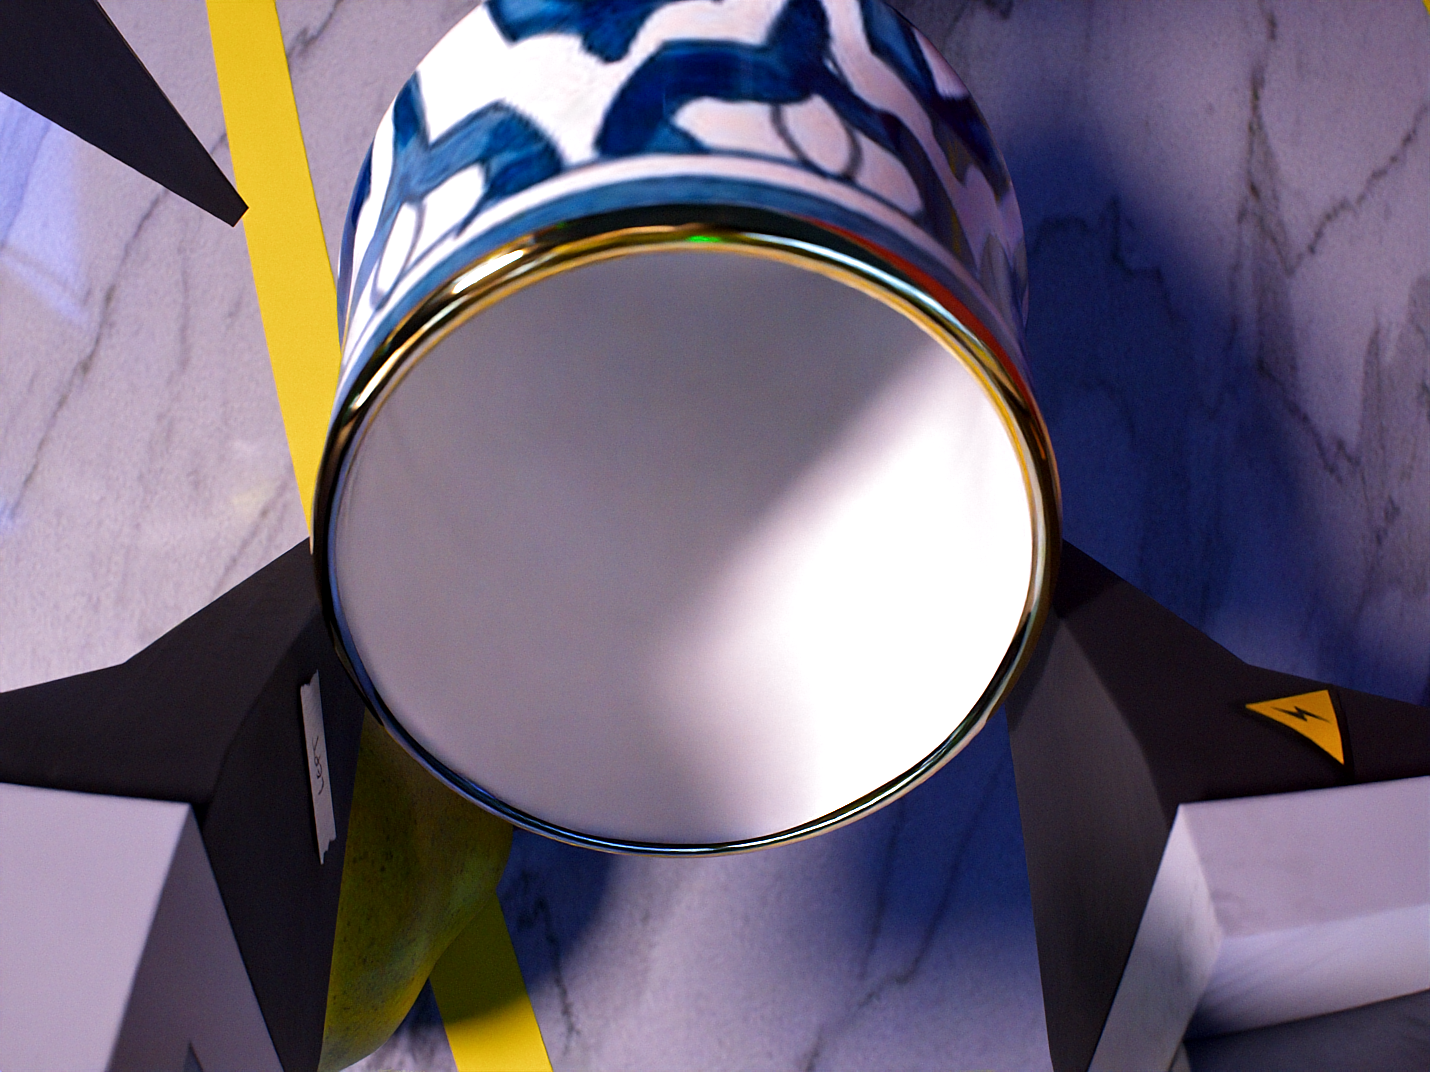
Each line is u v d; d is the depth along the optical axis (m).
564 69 0.093
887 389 0.148
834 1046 0.213
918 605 0.130
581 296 0.171
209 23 0.259
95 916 0.071
